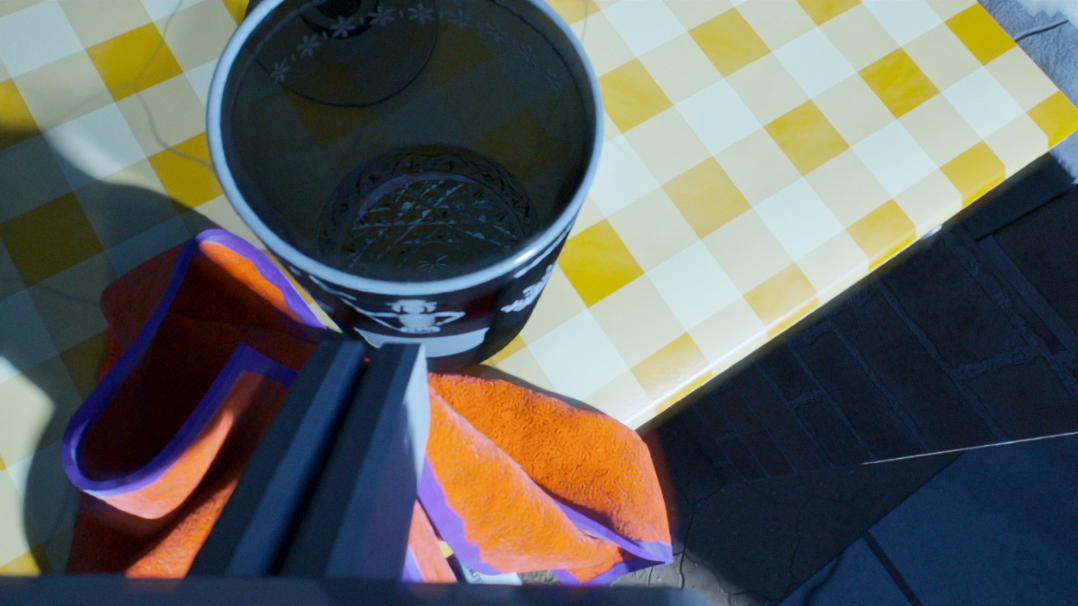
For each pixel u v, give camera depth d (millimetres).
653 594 68
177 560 168
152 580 67
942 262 431
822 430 664
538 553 178
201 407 156
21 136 237
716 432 900
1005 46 293
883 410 563
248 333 211
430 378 210
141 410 192
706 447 961
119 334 204
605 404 229
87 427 166
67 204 231
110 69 248
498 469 163
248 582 67
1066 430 417
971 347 447
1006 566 979
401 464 110
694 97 269
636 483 220
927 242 433
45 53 247
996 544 987
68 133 239
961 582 966
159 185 236
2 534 200
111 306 204
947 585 963
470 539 165
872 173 267
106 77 246
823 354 595
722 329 242
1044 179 348
